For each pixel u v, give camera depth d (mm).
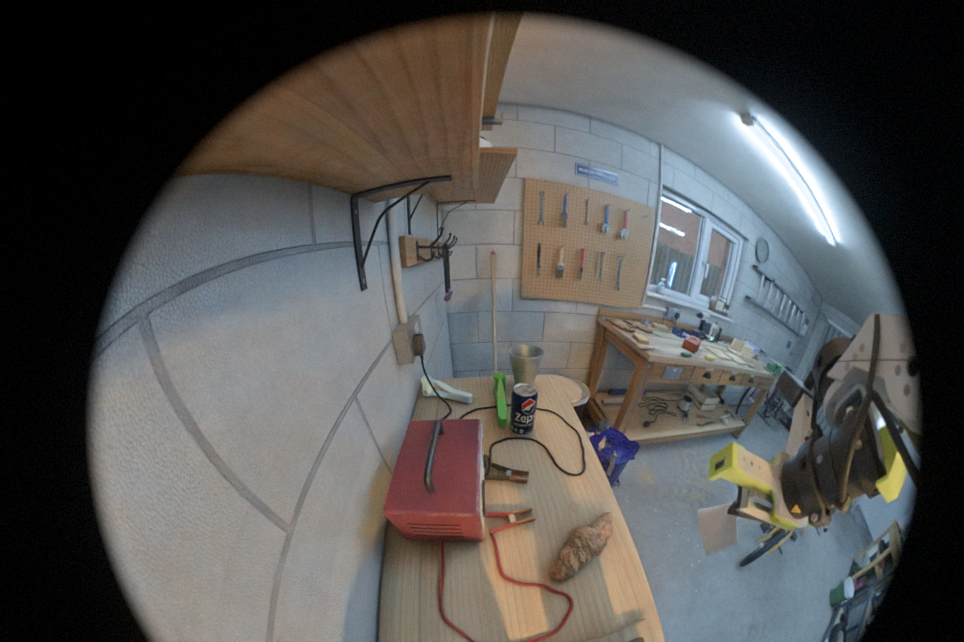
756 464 110
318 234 164
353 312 295
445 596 301
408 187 231
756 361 1365
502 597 305
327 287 216
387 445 444
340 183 140
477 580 325
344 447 281
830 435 53
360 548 277
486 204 958
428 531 331
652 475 1548
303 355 192
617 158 700
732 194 634
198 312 51
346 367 290
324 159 74
